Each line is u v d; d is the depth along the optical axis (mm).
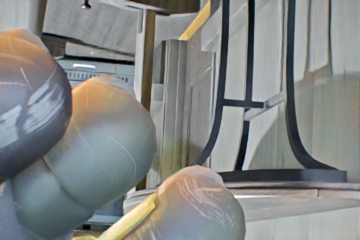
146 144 113
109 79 117
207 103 3610
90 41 4221
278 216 2127
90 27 3966
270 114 2376
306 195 1557
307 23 2126
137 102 115
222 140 2899
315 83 2034
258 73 2529
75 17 3813
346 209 1782
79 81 4514
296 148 1835
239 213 121
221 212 118
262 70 2490
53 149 111
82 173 111
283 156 2233
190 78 3948
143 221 121
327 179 1605
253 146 2521
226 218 118
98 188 112
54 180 111
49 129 98
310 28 2100
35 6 713
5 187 111
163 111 4059
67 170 110
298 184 1573
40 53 100
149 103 3136
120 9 3659
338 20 1915
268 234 2305
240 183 1633
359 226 1708
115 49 4356
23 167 101
